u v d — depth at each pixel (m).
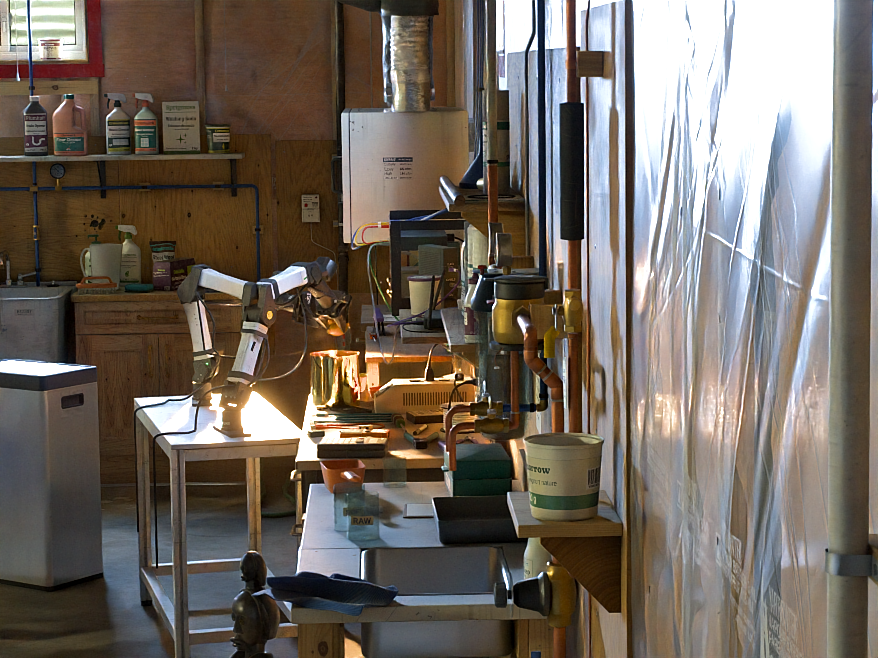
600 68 3.403
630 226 3.133
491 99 4.894
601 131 3.445
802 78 1.918
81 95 10.059
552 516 3.238
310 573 4.213
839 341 1.458
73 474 7.932
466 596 4.140
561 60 4.082
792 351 2.027
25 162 10.065
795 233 2.004
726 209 2.320
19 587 7.948
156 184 10.095
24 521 7.905
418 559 4.561
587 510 3.245
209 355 7.433
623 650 3.247
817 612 1.958
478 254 5.140
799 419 1.998
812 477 1.974
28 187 10.032
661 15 2.789
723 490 2.356
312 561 4.449
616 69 3.216
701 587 2.661
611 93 3.290
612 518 3.257
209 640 6.739
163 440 6.838
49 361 9.603
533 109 4.830
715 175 2.396
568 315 3.443
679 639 2.760
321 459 6.115
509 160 5.305
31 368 8.005
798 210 1.985
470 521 4.583
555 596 3.786
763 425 2.138
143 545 7.616
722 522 2.361
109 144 9.890
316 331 10.202
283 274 6.983
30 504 7.880
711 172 2.412
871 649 1.640
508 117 5.290
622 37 3.132
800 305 2.001
